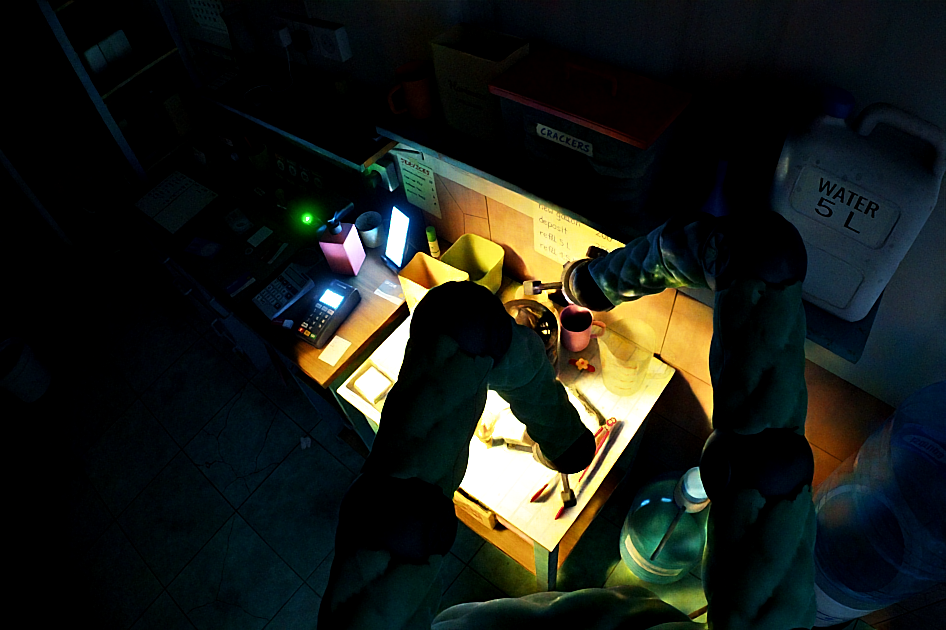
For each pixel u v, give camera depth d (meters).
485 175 0.930
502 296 1.464
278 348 1.429
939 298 0.735
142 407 2.258
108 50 1.685
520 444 1.198
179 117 1.951
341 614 0.434
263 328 1.469
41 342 2.532
